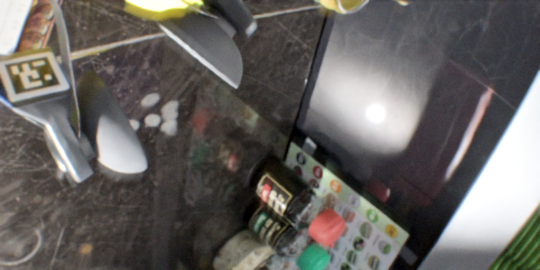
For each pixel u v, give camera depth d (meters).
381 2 0.490
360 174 0.596
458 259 0.494
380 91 0.532
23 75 0.115
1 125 0.315
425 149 0.509
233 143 0.564
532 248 0.854
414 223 0.553
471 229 0.470
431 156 0.506
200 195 0.579
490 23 0.405
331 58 0.571
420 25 0.464
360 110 0.563
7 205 0.360
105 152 0.138
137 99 0.409
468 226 0.472
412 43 0.479
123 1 0.336
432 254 0.520
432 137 0.498
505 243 0.441
